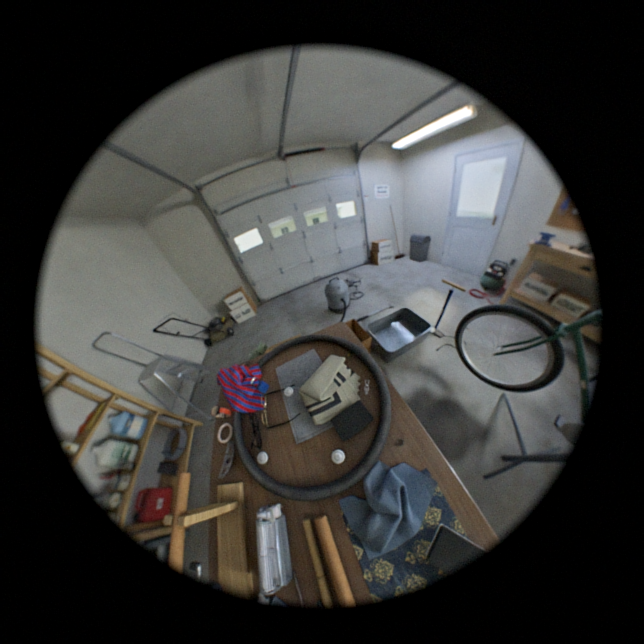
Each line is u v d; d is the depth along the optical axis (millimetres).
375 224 2589
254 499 239
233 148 985
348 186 1946
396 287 2061
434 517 136
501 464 367
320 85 467
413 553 99
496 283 1239
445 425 678
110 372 647
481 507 279
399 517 149
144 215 1170
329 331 683
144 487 470
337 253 2758
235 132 763
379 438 287
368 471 243
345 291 1729
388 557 106
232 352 1929
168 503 459
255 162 1373
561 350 227
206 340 2173
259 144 1089
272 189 1689
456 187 1296
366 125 1060
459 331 790
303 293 2726
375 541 132
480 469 409
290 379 532
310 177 1717
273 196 1763
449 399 785
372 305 1879
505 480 303
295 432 375
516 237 921
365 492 207
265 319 2374
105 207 589
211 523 182
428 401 839
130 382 797
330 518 190
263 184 1595
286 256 2482
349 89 519
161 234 1451
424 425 735
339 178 1817
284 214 1995
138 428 584
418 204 2080
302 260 2626
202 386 1545
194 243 1774
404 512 156
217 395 1384
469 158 895
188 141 607
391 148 1592
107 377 610
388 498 178
